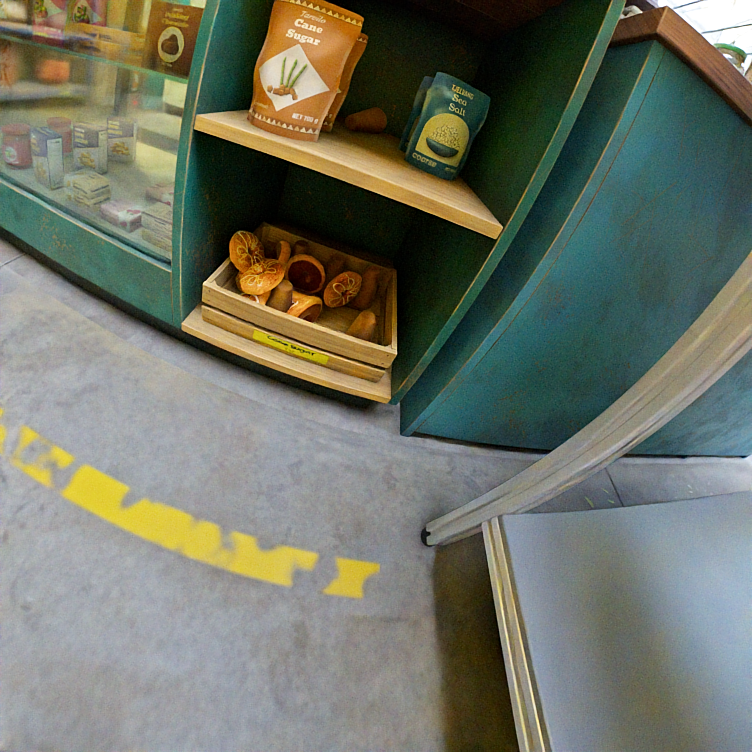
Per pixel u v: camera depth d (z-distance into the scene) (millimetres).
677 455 643
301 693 167
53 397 342
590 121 333
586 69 269
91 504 255
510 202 364
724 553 220
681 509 286
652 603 173
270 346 522
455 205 365
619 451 199
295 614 238
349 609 258
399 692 182
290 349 514
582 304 386
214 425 447
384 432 557
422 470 496
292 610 241
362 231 976
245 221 686
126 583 203
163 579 223
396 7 695
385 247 992
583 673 124
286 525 342
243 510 340
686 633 144
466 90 468
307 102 359
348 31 347
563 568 210
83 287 550
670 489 522
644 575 201
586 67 268
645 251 341
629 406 198
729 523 264
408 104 803
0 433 257
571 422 518
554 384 464
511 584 198
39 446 276
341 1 697
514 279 410
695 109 256
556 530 252
